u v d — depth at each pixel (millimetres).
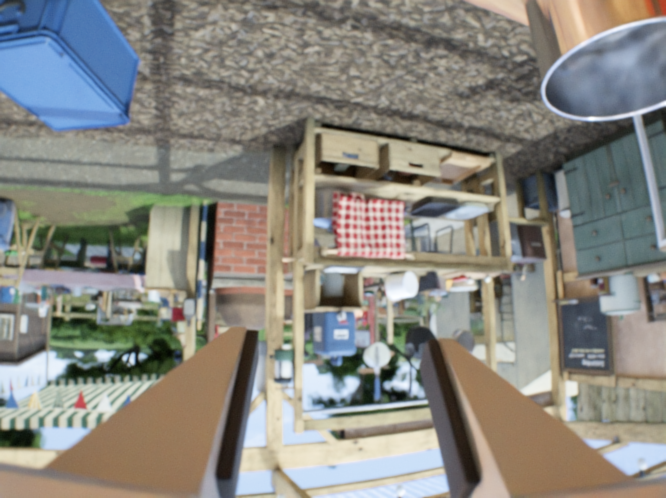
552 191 3073
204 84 1906
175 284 3710
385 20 1491
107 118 1564
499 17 1436
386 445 2530
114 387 5650
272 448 2254
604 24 171
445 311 8444
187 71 1791
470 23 1484
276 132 2448
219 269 3692
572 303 3015
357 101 2107
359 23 1511
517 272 6034
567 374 3014
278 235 2520
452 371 58
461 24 1494
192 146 2610
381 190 2446
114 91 1486
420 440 2613
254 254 3826
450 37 1577
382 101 2100
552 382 3119
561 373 3078
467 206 2615
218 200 3795
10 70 1172
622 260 2219
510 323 9469
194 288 3651
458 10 1415
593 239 2438
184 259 3782
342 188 2394
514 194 3642
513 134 2443
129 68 1593
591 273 2424
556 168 2977
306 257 2103
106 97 1407
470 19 1461
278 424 2294
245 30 1537
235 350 58
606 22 171
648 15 159
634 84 243
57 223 4516
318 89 1986
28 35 1055
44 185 3199
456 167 2797
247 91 1991
